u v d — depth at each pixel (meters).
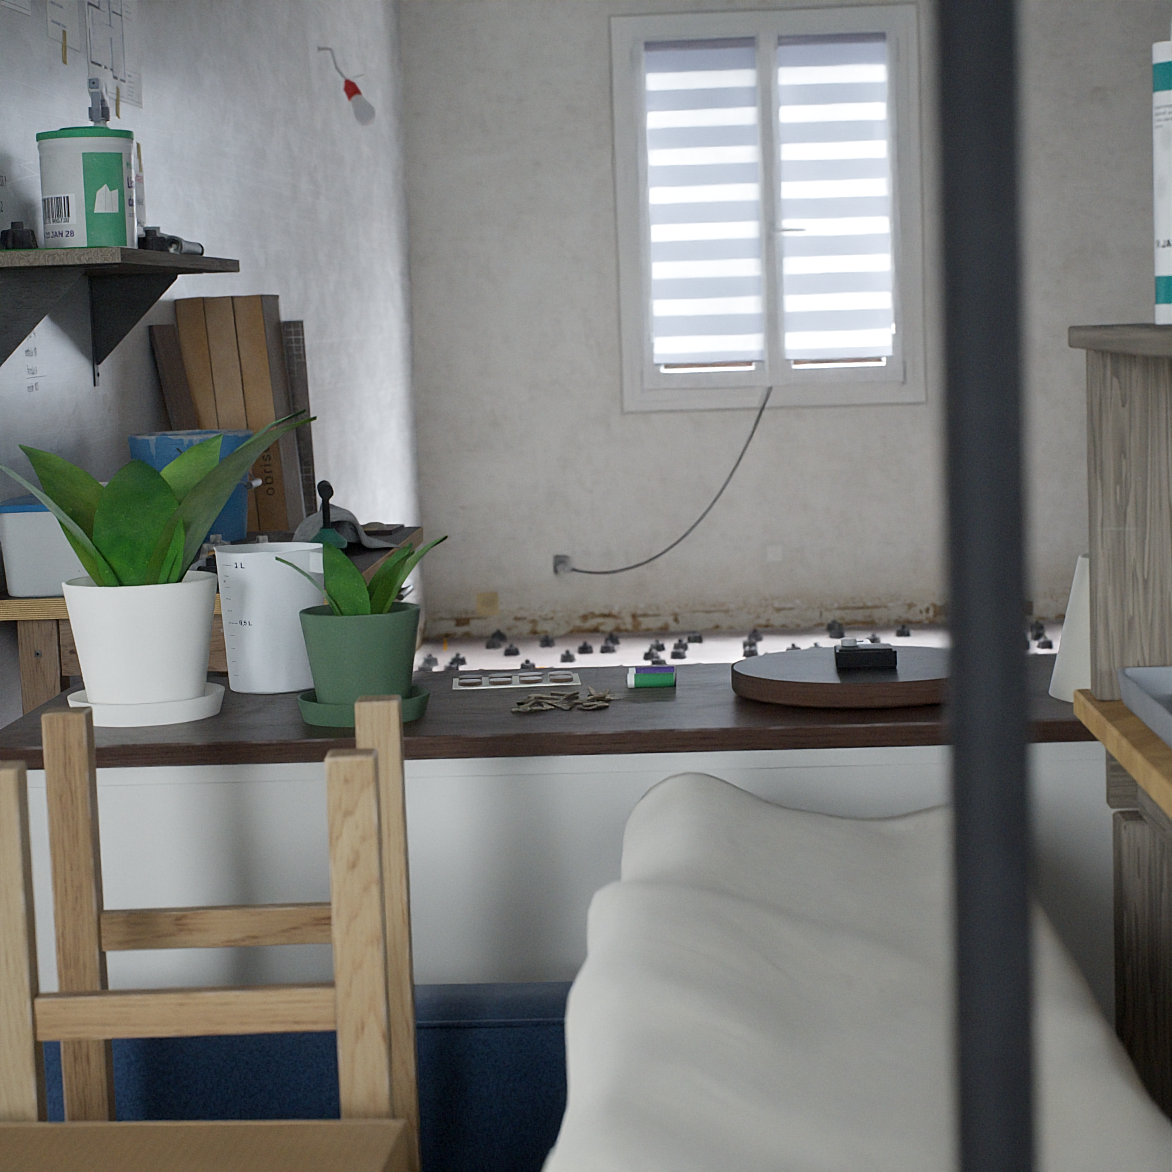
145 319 4.752
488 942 2.294
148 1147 1.600
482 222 9.114
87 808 1.924
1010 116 0.605
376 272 8.175
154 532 2.378
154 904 2.305
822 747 2.248
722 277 9.019
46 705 2.532
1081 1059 1.339
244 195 5.832
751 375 9.075
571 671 2.640
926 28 8.965
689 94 8.959
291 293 6.461
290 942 1.944
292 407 5.246
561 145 9.071
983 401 0.611
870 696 2.312
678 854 1.720
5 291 3.674
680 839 1.767
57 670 3.611
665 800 1.928
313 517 4.105
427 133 9.089
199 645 2.413
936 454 9.128
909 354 9.084
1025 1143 0.632
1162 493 1.991
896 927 1.638
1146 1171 1.195
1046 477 9.119
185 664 2.401
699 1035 1.260
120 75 4.599
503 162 9.087
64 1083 1.947
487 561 9.249
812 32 8.930
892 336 9.053
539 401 9.176
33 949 1.710
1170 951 1.991
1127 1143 1.231
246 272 5.828
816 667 2.422
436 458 9.216
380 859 1.696
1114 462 1.990
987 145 0.604
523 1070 2.090
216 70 5.536
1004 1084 0.629
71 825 1.925
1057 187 9.004
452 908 2.292
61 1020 1.704
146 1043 2.115
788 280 8.993
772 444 9.153
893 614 9.198
